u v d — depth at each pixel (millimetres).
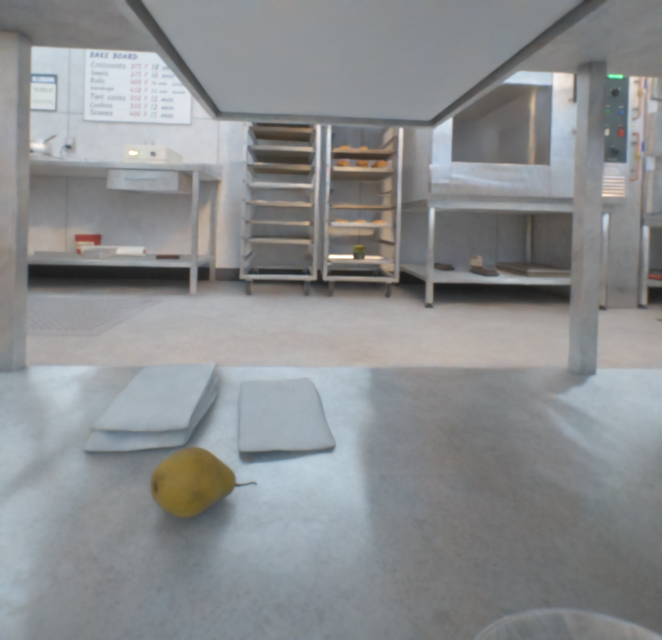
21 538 373
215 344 1676
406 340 1806
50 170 2929
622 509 433
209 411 629
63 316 2028
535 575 348
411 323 2119
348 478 473
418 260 3519
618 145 2482
